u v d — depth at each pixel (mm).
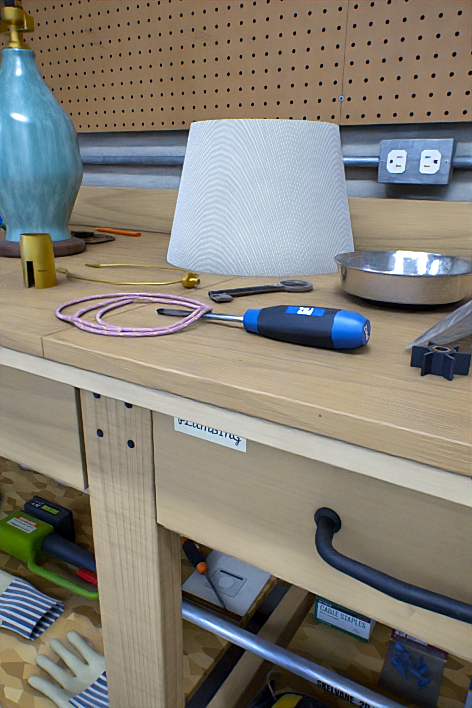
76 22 1075
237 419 347
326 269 708
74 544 1058
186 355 390
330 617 940
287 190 671
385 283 501
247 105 933
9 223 797
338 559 343
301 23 847
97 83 1090
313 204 686
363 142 873
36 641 908
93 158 1157
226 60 930
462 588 346
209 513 451
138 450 480
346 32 817
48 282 597
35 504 1152
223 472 429
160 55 996
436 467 284
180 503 467
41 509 1134
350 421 301
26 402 548
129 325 462
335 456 315
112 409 483
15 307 514
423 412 303
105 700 788
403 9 767
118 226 1172
